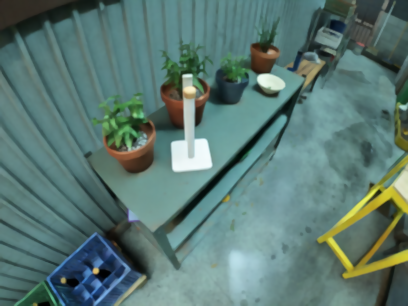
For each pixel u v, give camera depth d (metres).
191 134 0.630
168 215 0.603
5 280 0.682
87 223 1.030
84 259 1.025
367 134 2.097
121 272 1.079
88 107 0.700
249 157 1.185
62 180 0.762
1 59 0.378
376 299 1.009
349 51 4.019
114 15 0.570
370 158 1.852
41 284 0.792
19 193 0.610
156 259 1.259
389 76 3.389
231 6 0.979
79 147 0.752
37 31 0.416
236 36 1.186
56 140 0.655
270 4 1.262
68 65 0.550
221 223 1.436
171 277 1.188
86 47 0.555
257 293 1.124
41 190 0.692
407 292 0.842
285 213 1.484
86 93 0.662
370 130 2.149
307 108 2.335
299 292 1.111
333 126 2.148
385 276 1.103
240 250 1.311
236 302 1.092
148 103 0.948
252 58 1.109
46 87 0.526
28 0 0.335
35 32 0.414
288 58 2.223
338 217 1.446
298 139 1.988
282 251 1.298
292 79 1.142
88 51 0.568
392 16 2.970
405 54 3.216
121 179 0.677
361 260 1.102
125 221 1.304
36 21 0.399
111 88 0.738
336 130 2.107
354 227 1.382
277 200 1.555
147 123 0.673
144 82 0.855
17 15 0.336
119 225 1.279
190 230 0.909
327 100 2.488
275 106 0.955
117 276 1.006
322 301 1.057
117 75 0.713
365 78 3.116
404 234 1.204
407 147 1.895
